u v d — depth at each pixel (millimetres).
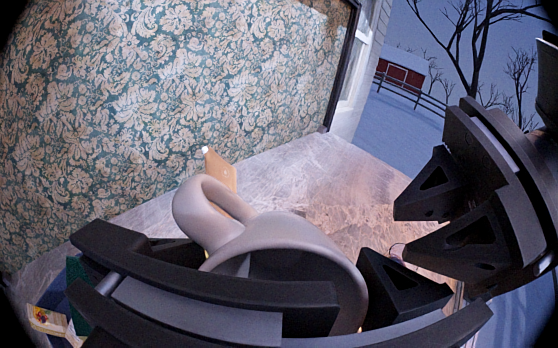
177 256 62
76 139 228
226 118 548
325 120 1026
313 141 938
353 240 485
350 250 457
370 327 57
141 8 204
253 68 516
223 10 338
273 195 585
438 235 55
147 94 330
